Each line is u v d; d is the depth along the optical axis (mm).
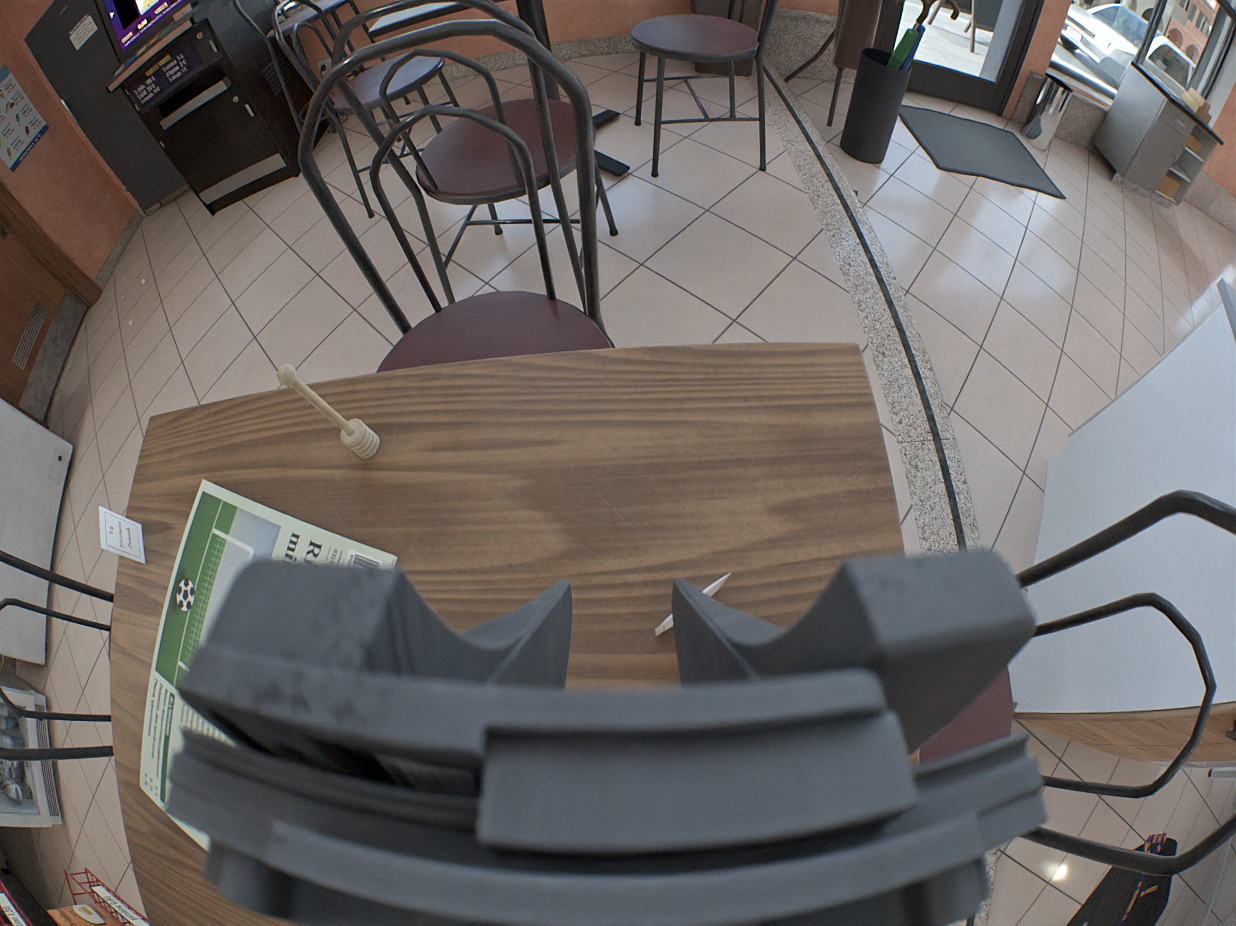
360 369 1288
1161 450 640
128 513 354
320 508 337
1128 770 787
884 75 1261
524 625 97
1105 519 807
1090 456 945
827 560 299
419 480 338
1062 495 1042
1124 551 698
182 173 1469
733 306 1259
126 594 323
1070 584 871
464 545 320
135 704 284
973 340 1342
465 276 1370
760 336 1222
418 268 667
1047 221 1551
